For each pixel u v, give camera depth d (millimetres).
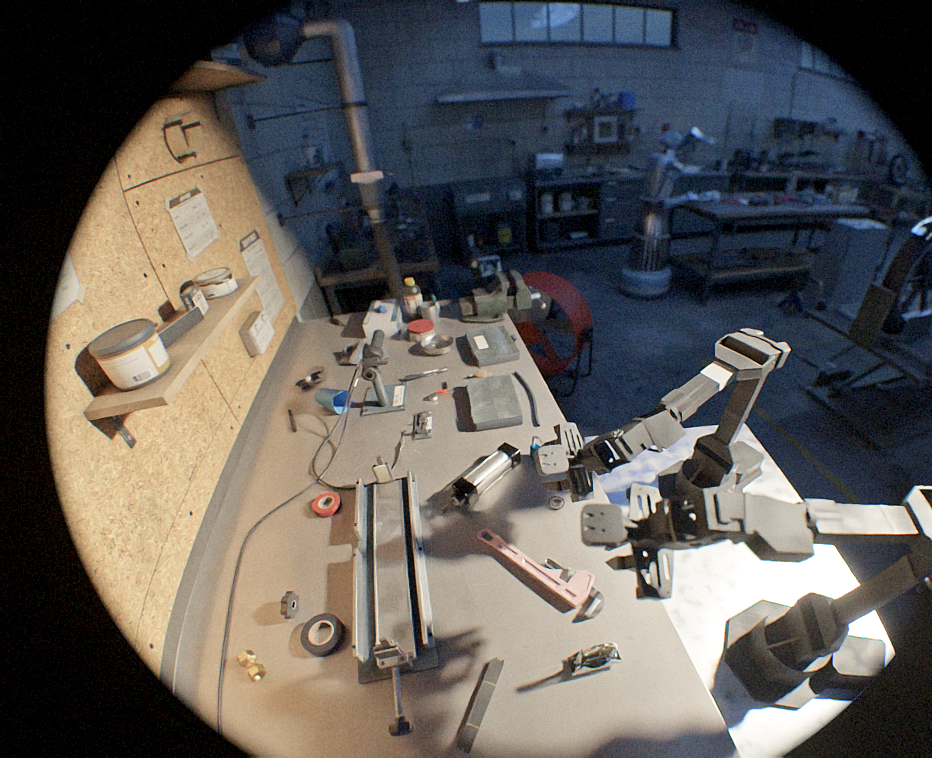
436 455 991
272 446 1045
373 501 869
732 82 4645
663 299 3755
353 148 1562
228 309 787
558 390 2571
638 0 3886
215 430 898
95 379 553
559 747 500
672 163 3049
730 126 5008
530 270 4573
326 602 692
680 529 440
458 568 743
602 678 574
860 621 673
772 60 4521
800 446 2118
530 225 5015
